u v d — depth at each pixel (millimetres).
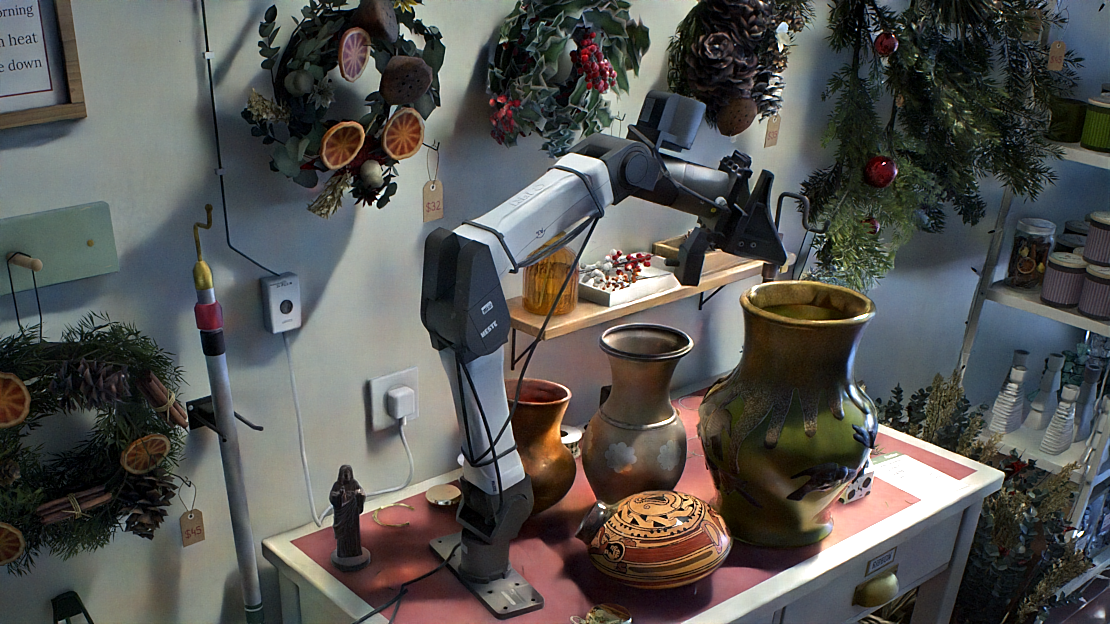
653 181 1272
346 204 1441
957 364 2487
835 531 1540
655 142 1271
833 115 1824
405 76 1288
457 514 1438
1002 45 1995
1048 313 2274
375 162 1357
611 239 1753
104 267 1266
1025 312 2706
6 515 1267
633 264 1720
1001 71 2216
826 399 1399
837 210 1875
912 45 1856
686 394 1952
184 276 1348
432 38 1325
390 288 1538
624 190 1262
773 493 1445
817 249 2085
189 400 1424
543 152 1599
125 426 1339
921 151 1921
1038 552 1888
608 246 1756
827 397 1397
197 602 1568
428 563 1494
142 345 1250
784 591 1420
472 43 1452
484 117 1512
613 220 1738
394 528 1577
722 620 1366
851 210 1888
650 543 1352
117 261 1272
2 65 1127
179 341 1380
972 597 1826
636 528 1368
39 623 1431
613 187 1251
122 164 1248
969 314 2408
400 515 1609
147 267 1316
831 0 1824
